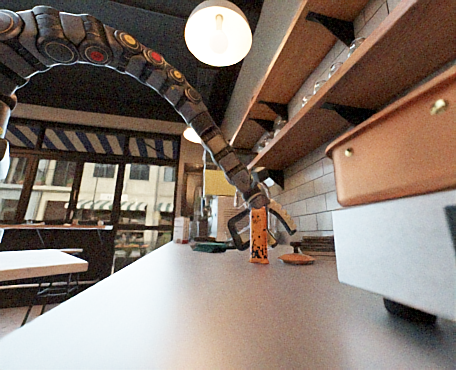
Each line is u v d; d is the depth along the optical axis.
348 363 0.092
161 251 0.670
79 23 0.388
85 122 3.602
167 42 2.662
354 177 0.158
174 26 2.105
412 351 0.103
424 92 0.111
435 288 0.108
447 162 0.102
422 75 0.523
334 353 0.099
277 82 1.102
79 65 3.047
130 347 0.102
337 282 0.245
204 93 2.981
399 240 0.126
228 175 0.509
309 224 0.982
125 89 3.534
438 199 0.108
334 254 0.469
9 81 0.383
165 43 2.676
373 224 0.144
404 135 0.123
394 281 0.127
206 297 0.184
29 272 0.257
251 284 0.234
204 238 1.251
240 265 0.381
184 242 1.268
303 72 1.032
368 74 0.518
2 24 0.350
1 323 2.433
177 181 3.822
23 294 2.989
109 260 3.291
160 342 0.107
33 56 0.386
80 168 3.508
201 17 1.375
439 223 0.107
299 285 0.230
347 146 0.167
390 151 0.131
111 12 1.988
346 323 0.132
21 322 2.435
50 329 0.123
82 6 1.948
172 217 3.675
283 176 1.278
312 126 0.768
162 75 0.483
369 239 0.146
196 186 2.993
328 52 0.921
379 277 0.137
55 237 3.220
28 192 3.267
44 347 0.105
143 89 3.532
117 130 3.791
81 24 0.389
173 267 0.349
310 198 0.988
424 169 0.111
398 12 0.392
